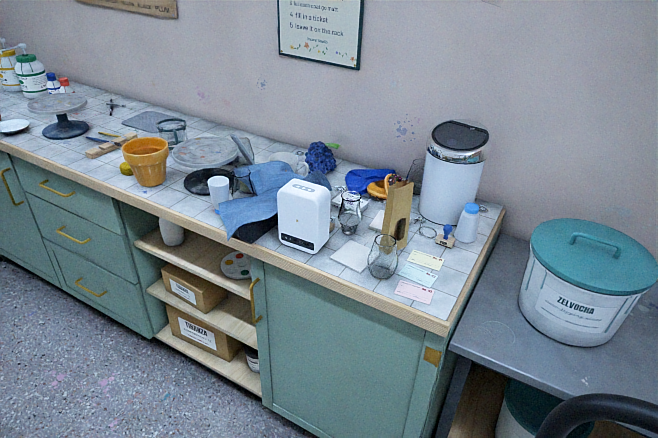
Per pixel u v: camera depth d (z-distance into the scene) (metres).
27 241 2.190
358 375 1.374
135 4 1.870
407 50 1.411
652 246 1.327
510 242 1.505
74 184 1.687
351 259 1.241
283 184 1.399
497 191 1.485
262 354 1.587
